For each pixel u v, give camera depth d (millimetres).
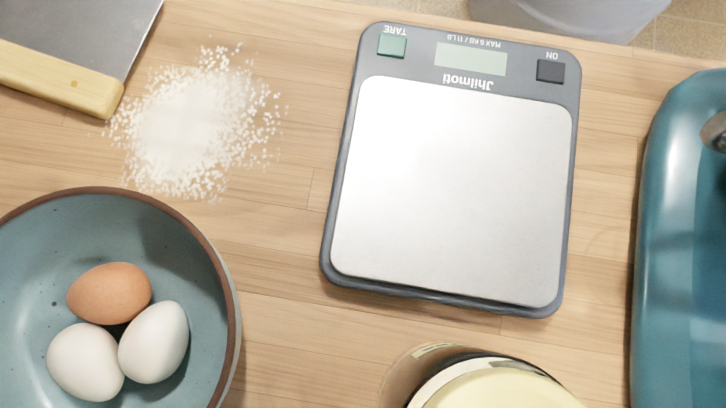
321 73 411
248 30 418
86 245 361
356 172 365
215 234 384
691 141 365
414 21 421
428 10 1438
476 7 1339
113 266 335
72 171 392
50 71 389
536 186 364
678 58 418
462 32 420
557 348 370
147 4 411
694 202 354
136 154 395
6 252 324
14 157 394
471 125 373
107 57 401
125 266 338
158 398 347
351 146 369
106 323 335
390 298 376
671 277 347
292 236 384
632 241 387
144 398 348
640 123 406
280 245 383
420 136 371
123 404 347
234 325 295
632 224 389
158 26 418
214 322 355
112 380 326
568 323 374
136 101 404
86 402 346
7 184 390
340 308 374
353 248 354
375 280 351
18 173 391
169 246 363
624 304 377
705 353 334
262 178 393
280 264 380
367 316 373
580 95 388
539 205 362
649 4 1054
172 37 416
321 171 395
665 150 369
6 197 387
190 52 413
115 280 327
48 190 389
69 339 321
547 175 366
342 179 371
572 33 1149
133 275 336
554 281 351
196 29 417
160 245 364
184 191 390
